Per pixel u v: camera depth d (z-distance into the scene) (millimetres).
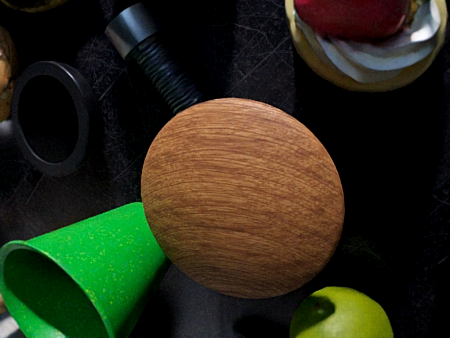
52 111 233
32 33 259
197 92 211
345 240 217
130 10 195
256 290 172
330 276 226
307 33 149
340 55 146
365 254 215
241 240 161
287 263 160
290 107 208
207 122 158
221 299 260
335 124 202
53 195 293
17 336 360
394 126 190
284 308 244
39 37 257
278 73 205
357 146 200
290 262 160
